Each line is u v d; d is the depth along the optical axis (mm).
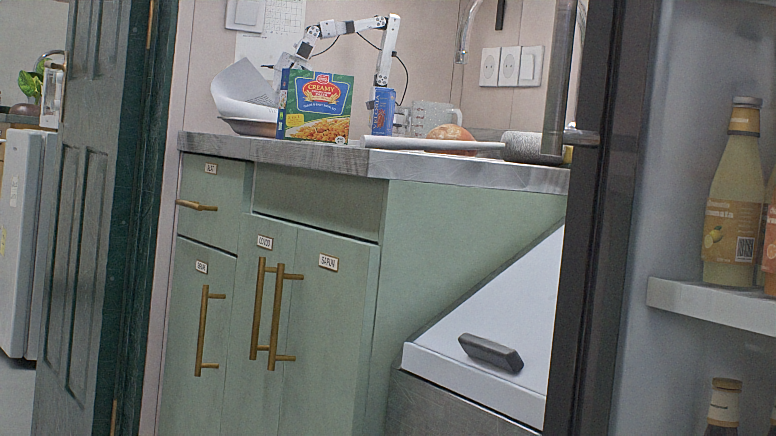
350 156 1998
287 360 2187
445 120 3133
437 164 1980
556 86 1379
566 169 2063
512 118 2914
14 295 4954
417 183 1970
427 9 3095
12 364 5068
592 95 1424
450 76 3130
